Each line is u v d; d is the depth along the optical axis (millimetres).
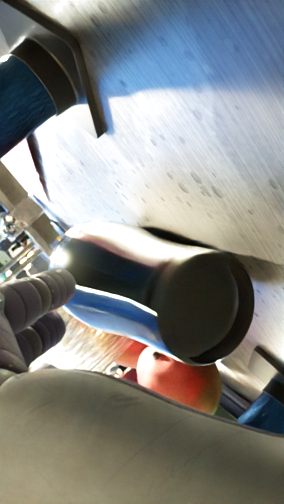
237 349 376
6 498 65
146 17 129
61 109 215
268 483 53
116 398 69
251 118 129
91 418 66
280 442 61
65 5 161
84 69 192
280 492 52
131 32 142
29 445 66
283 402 307
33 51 197
